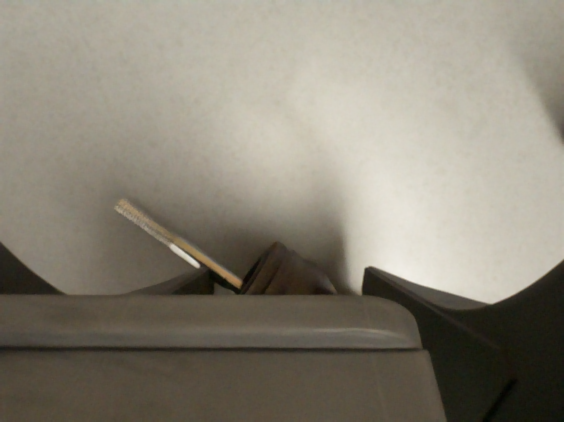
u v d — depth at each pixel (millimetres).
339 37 165
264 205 170
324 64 166
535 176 172
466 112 169
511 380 59
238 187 169
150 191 169
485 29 167
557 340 50
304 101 167
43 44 163
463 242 173
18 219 168
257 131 168
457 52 167
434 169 170
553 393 52
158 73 165
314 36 165
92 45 164
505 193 172
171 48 164
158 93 166
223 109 167
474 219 172
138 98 166
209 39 164
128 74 165
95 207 169
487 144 170
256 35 165
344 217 171
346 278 173
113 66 164
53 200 168
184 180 168
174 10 163
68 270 170
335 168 170
